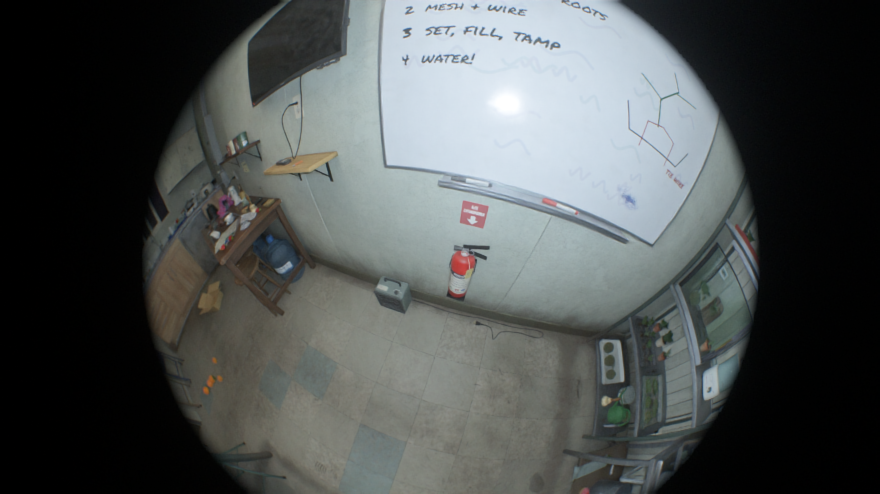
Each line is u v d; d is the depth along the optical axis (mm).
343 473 463
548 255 738
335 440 615
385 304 1221
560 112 332
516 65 271
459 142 489
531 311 1112
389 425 764
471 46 254
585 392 895
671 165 245
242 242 661
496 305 1158
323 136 545
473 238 788
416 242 905
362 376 942
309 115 466
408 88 379
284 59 186
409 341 1141
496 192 517
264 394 636
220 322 811
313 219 996
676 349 478
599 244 606
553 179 488
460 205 681
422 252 951
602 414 668
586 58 179
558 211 496
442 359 1082
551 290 904
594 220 515
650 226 434
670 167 252
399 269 1138
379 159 602
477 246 736
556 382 975
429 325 1229
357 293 1329
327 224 994
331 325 1129
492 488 496
